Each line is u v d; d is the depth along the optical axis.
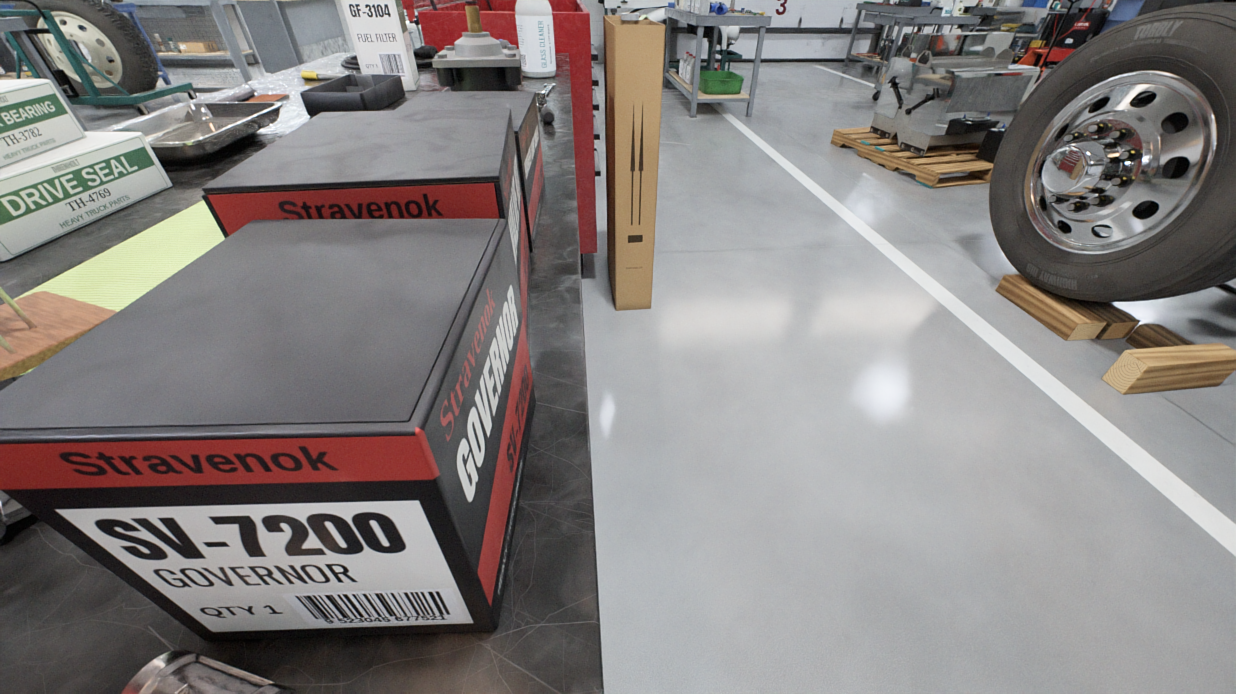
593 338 1.918
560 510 0.221
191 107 0.747
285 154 0.244
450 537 0.138
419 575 0.151
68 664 0.170
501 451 0.189
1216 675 1.000
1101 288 1.822
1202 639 1.056
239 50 5.302
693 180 3.454
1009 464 1.436
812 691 0.970
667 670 0.997
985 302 2.168
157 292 0.155
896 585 1.143
